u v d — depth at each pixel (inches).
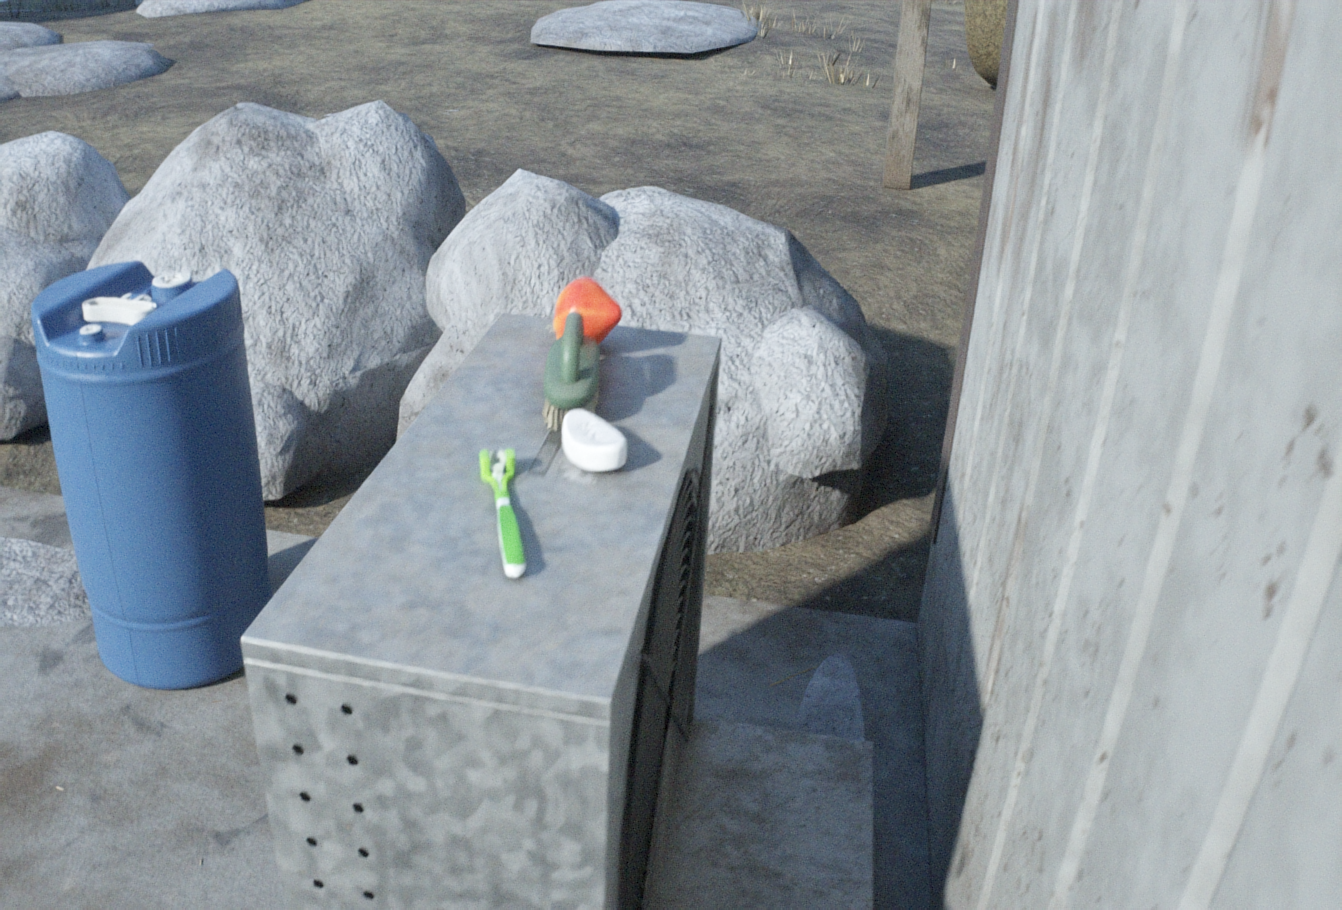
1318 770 20.07
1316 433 21.96
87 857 62.66
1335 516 21.06
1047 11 56.73
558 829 35.35
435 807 35.88
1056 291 49.34
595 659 34.57
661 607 43.23
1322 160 22.56
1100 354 40.68
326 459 103.95
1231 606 25.66
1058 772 39.83
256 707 35.45
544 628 35.82
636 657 40.44
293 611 35.76
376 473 44.13
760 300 103.26
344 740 35.35
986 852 50.59
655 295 100.52
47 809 65.62
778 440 96.84
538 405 50.42
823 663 84.07
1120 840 31.67
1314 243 22.77
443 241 118.63
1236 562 25.67
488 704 33.71
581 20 385.65
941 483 81.41
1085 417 42.04
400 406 105.12
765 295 104.41
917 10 205.32
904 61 209.61
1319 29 22.93
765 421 96.95
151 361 66.34
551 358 50.32
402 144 115.32
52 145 121.61
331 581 37.39
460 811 35.76
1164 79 35.03
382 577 37.80
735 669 82.98
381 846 37.10
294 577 37.46
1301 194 23.62
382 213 111.18
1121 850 31.43
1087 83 46.21
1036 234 55.53
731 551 98.15
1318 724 20.35
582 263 101.48
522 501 42.84
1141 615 32.91
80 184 121.08
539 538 40.57
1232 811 24.32
